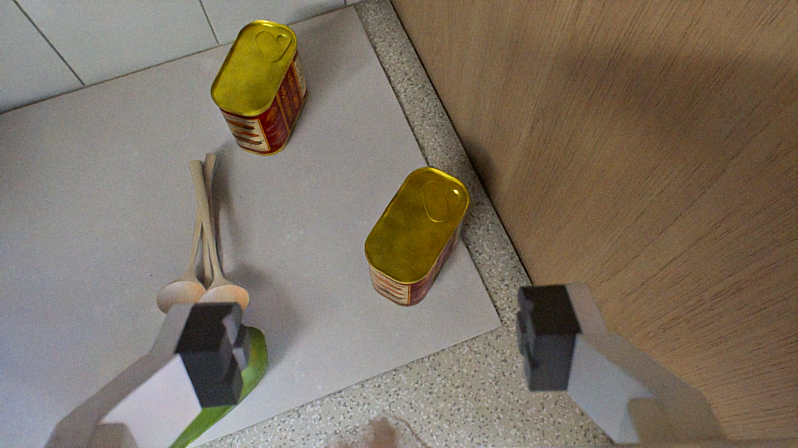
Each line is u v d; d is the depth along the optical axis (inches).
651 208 12.36
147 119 24.17
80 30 22.56
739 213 9.89
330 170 23.11
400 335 20.54
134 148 23.64
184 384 4.83
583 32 12.51
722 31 8.89
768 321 10.13
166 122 24.10
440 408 19.67
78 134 23.94
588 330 4.61
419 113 24.20
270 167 23.21
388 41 25.66
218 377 4.89
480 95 19.82
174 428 4.85
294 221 22.29
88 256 21.87
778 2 7.81
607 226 14.48
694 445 3.41
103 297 21.24
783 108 8.31
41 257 21.88
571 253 17.14
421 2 22.46
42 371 20.25
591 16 12.03
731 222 10.16
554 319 4.74
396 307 20.93
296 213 22.42
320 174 23.05
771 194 9.08
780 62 8.10
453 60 21.23
